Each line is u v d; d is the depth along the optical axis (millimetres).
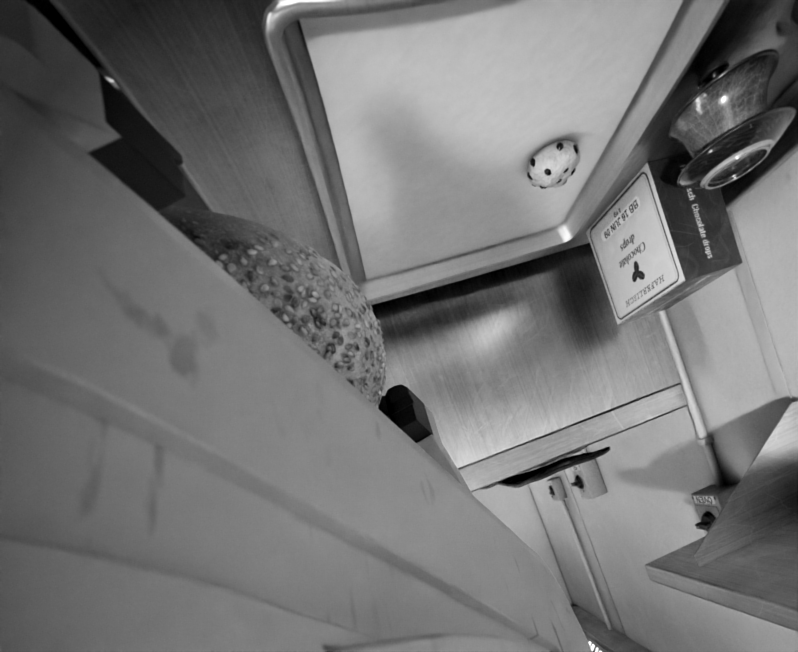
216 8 324
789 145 673
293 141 416
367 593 76
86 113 89
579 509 2060
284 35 335
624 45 449
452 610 100
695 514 1277
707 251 707
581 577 2386
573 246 887
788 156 684
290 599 61
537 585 158
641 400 969
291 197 479
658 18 441
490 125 473
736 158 535
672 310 1073
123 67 343
